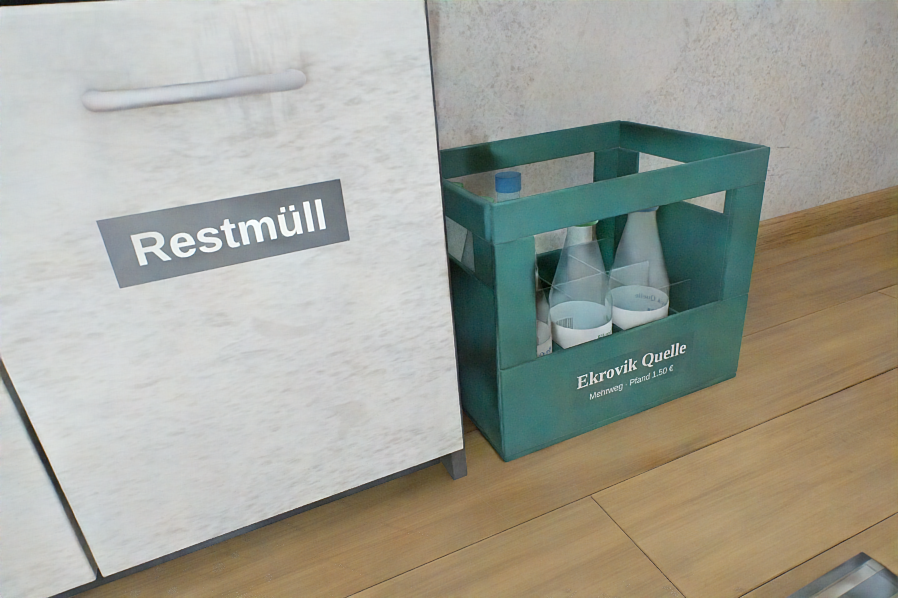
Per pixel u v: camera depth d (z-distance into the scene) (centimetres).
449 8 67.9
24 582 42.7
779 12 87.3
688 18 81.4
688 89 85.7
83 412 40.0
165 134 36.0
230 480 46.4
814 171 103.0
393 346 48.0
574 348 58.7
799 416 63.9
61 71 32.9
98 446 41.3
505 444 59.6
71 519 43.0
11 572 42.0
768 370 72.0
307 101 38.6
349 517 55.7
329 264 43.3
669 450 60.7
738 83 89.1
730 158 57.8
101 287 37.7
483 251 52.8
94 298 37.7
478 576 48.9
